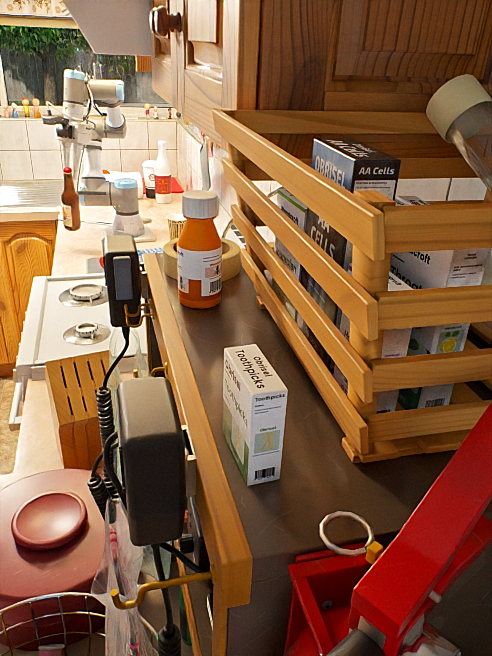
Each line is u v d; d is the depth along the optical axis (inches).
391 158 12.90
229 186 75.73
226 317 19.25
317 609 9.64
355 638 8.34
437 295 9.42
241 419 11.79
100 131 79.79
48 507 30.34
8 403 103.83
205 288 19.32
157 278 22.04
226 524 11.03
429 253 12.34
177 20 28.58
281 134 19.94
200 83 25.11
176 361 16.48
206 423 13.89
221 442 13.29
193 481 12.57
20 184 112.19
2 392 106.88
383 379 10.55
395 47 19.54
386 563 8.50
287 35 18.43
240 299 20.62
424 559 8.49
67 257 76.93
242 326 18.69
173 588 31.54
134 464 11.04
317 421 14.18
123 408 11.94
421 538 8.73
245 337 18.01
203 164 80.78
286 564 10.69
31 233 98.01
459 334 12.72
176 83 31.85
